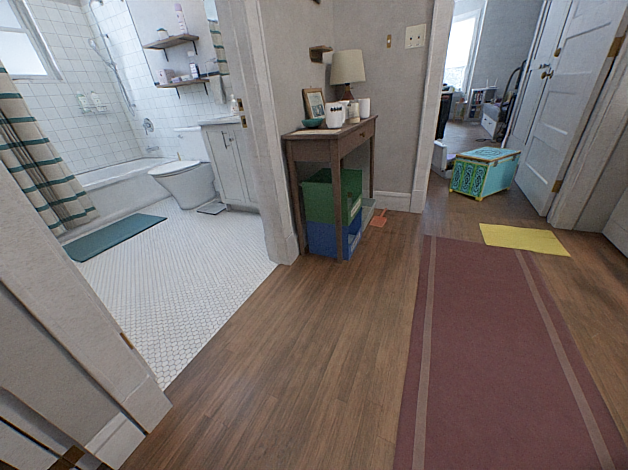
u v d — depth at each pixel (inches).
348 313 45.94
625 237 52.65
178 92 98.53
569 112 63.44
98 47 105.54
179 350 41.98
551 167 68.75
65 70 97.29
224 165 81.94
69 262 26.23
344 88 71.61
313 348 40.21
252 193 82.62
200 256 67.67
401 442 28.29
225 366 38.73
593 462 25.29
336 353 39.09
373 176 78.82
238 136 73.61
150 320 48.55
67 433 24.01
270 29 42.80
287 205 55.24
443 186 97.66
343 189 51.18
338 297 49.75
